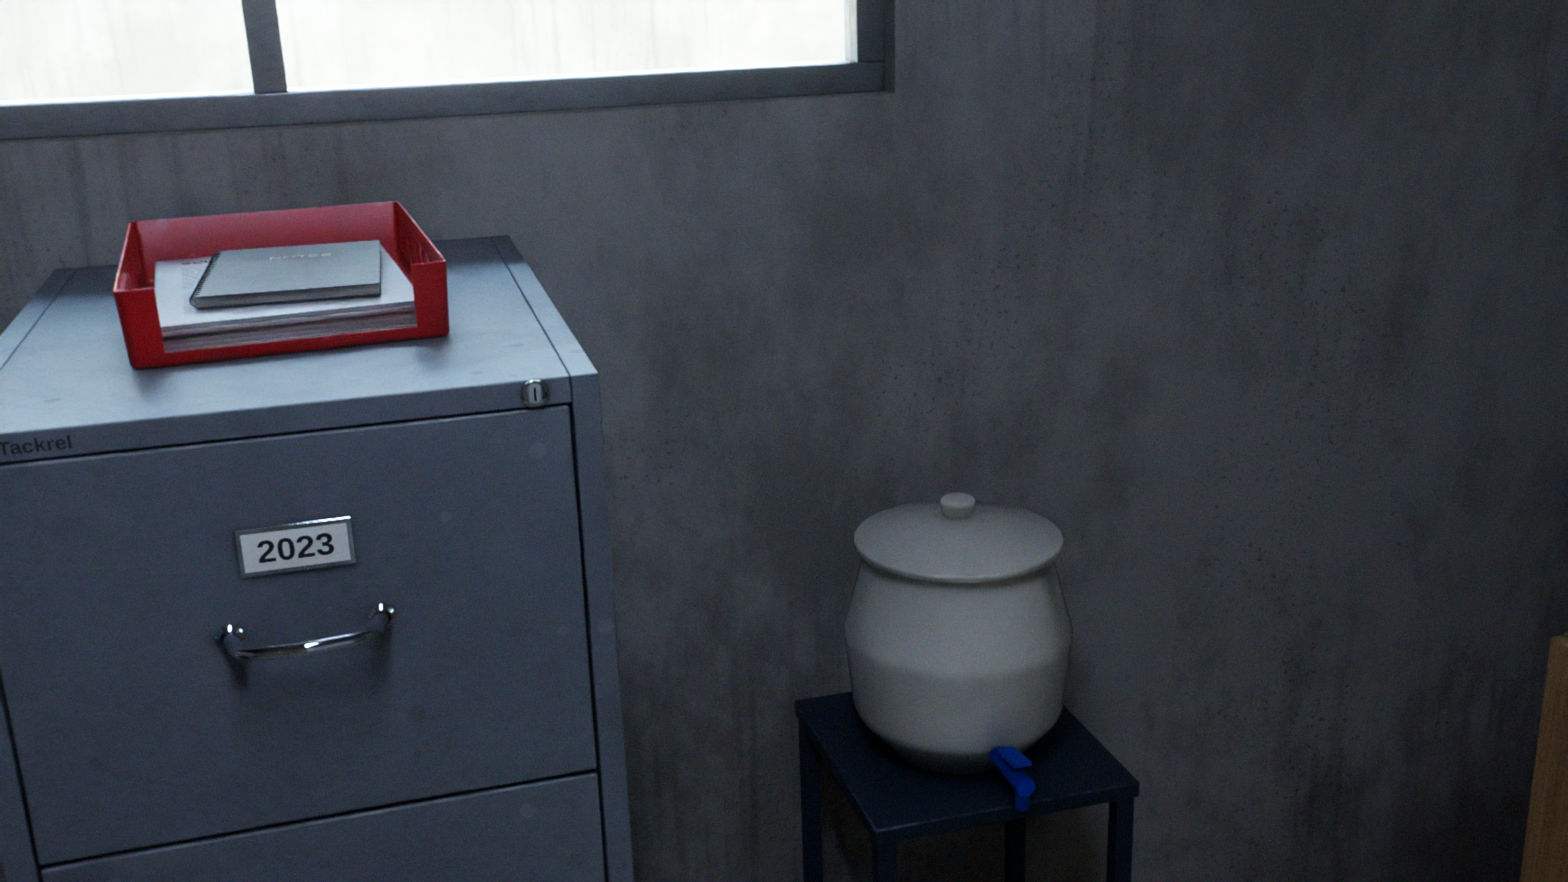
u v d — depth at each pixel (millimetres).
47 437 1087
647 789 2013
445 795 1258
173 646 1155
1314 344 2092
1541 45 2051
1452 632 2306
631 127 1755
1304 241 2041
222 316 1275
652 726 1988
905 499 1991
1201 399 2069
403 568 1185
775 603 1984
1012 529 1770
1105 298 1985
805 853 2034
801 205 1837
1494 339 2170
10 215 1609
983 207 1902
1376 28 1977
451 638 1213
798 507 1953
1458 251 2111
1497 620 2323
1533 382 2211
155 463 1112
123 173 1626
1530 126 2083
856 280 1884
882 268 1889
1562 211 2138
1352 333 2104
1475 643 2325
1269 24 1935
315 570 1167
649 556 1917
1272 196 2008
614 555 1903
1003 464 2016
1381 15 1974
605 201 1772
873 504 1981
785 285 1861
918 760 1790
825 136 1820
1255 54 1942
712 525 1928
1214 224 1997
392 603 1191
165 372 1220
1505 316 2164
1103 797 1763
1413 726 2340
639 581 1923
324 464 1145
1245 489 2131
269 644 1174
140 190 1635
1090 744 1854
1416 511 2222
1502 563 2293
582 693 1258
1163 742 2221
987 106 1865
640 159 1769
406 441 1157
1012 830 2108
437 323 1296
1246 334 2058
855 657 1787
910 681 1723
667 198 1790
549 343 1273
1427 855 2424
